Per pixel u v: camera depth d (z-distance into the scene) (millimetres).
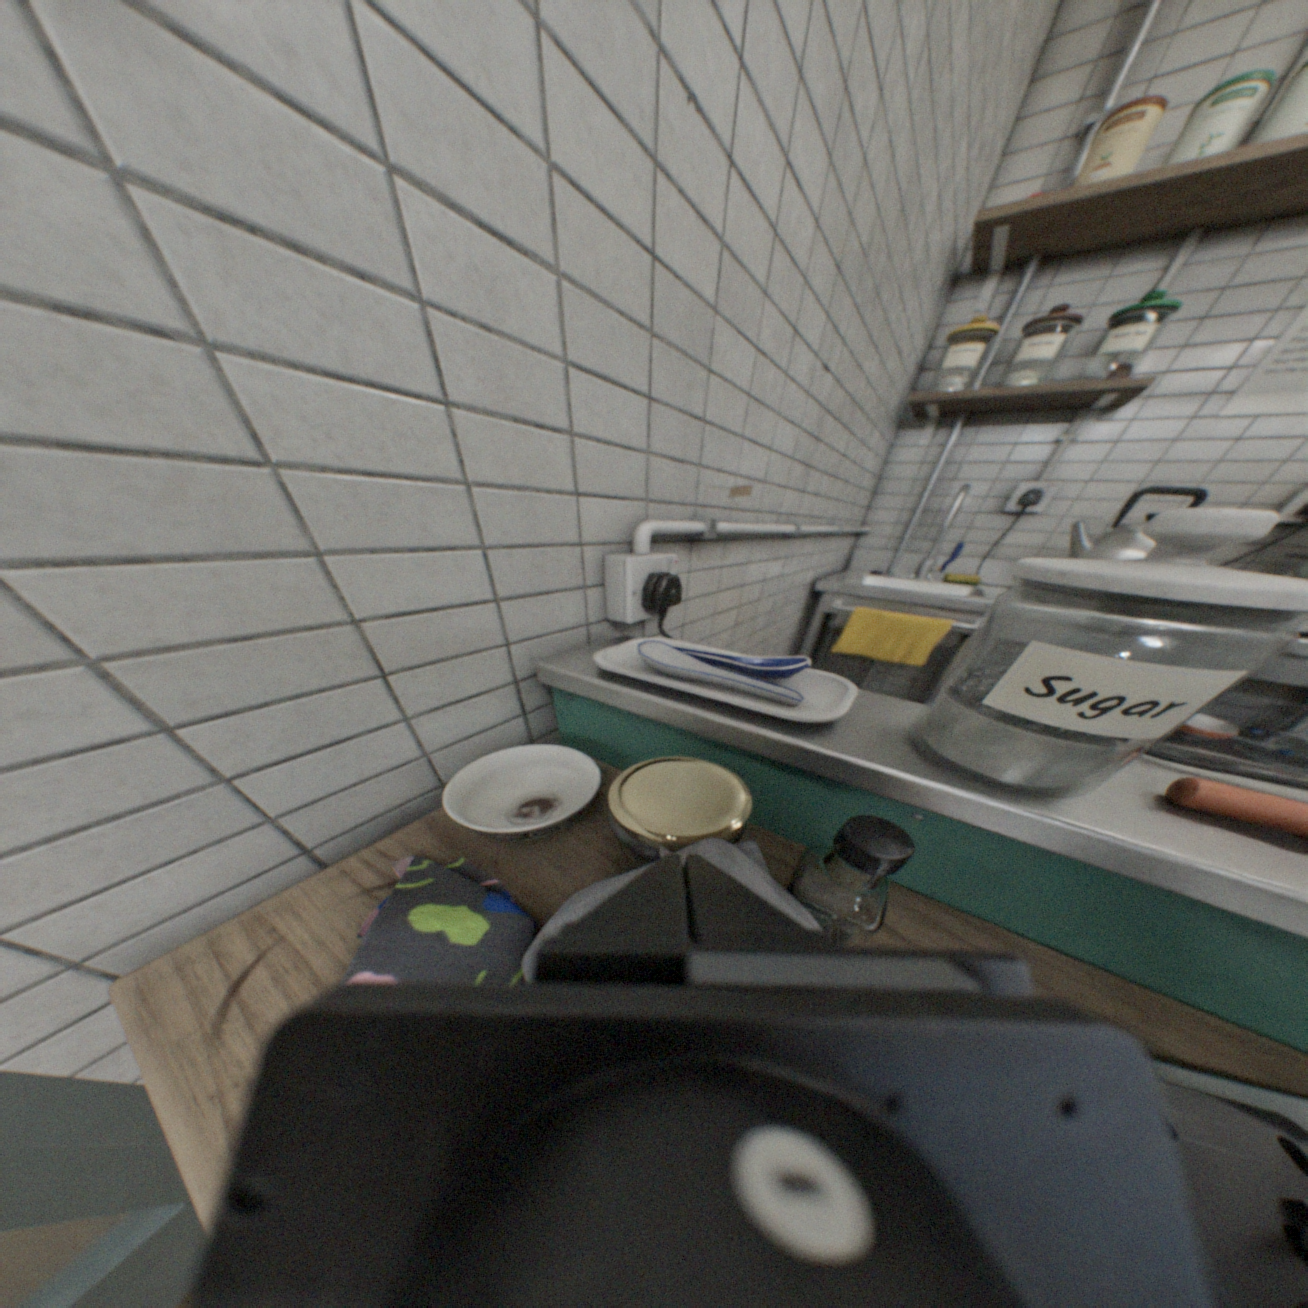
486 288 217
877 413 882
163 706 188
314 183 157
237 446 171
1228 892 172
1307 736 1029
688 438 406
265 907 246
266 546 192
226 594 188
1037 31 660
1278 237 701
